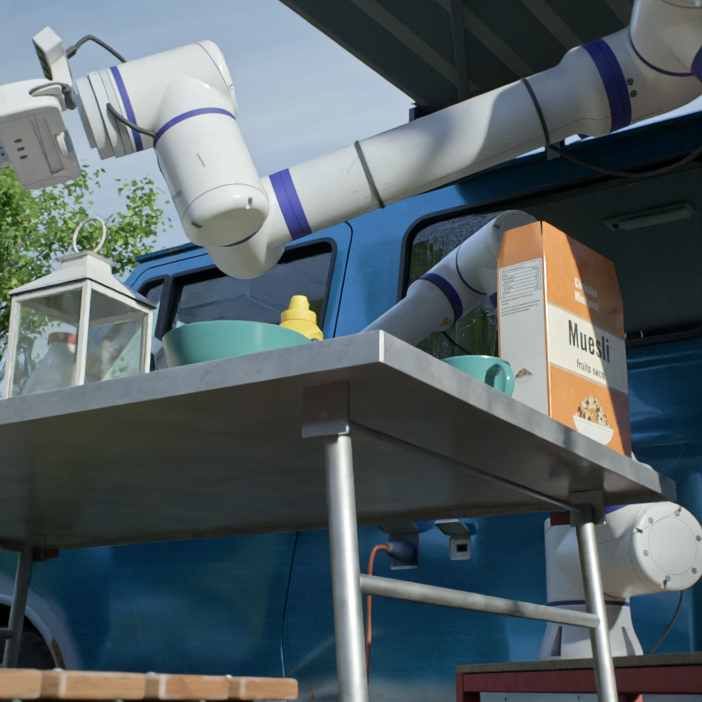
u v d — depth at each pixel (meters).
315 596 3.016
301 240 3.503
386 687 2.841
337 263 3.373
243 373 0.882
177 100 1.264
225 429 1.077
